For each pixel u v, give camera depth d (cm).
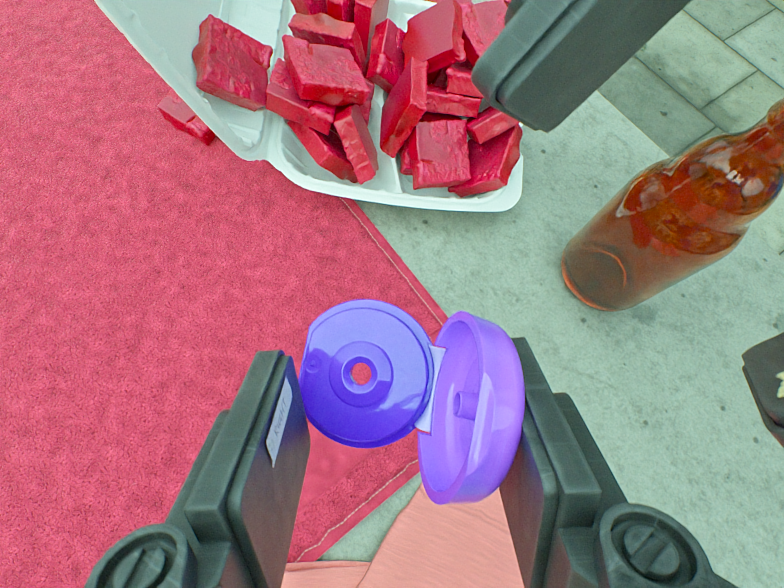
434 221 36.2
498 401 6.9
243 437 7.0
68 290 30.3
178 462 26.9
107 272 31.0
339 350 10.5
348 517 26.8
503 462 7.0
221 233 33.2
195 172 35.0
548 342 33.1
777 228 144.0
